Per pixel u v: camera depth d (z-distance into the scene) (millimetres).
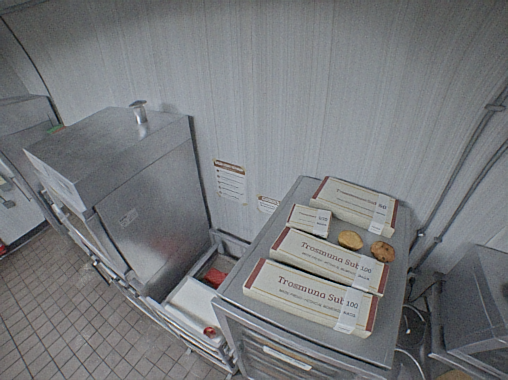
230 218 1629
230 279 675
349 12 609
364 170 938
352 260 654
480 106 567
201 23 877
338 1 603
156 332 2065
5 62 2218
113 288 2429
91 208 883
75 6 1154
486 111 566
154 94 1287
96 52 1314
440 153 716
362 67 704
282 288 599
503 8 457
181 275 1613
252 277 628
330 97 834
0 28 1817
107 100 1574
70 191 840
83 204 816
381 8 558
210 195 1589
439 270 988
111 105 1584
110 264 1202
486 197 694
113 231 992
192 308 1343
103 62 1337
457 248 870
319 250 690
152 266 1308
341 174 1008
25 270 2527
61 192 955
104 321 2096
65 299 2245
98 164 849
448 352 712
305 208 848
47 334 1926
